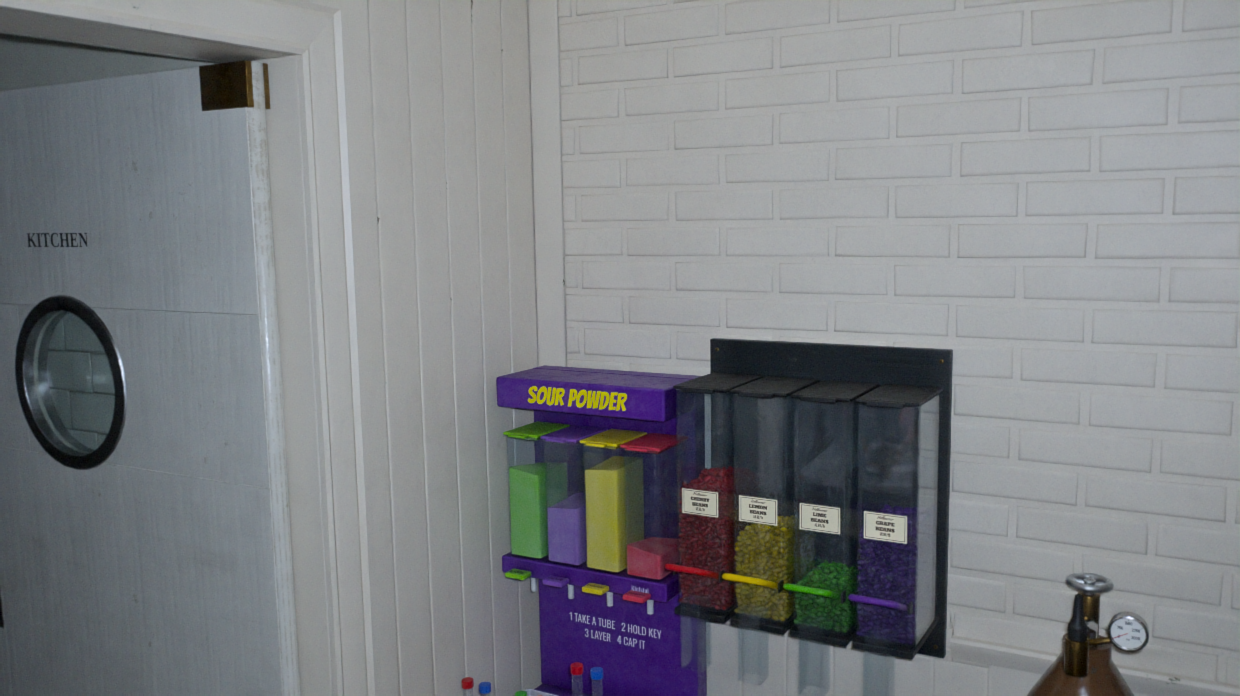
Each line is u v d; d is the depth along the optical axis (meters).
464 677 2.049
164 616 1.855
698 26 1.950
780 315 1.938
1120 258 1.648
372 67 1.749
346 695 1.748
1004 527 1.783
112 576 1.915
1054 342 1.713
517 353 2.153
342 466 1.711
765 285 1.947
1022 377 1.740
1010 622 1.799
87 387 2.017
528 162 2.154
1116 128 1.631
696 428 1.973
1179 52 1.573
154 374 1.789
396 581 1.863
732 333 1.995
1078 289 1.683
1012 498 1.776
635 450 1.881
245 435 1.697
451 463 1.981
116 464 1.871
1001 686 1.818
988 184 1.731
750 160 1.930
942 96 1.754
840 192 1.855
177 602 1.833
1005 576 1.797
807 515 1.751
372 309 1.776
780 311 1.937
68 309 1.877
